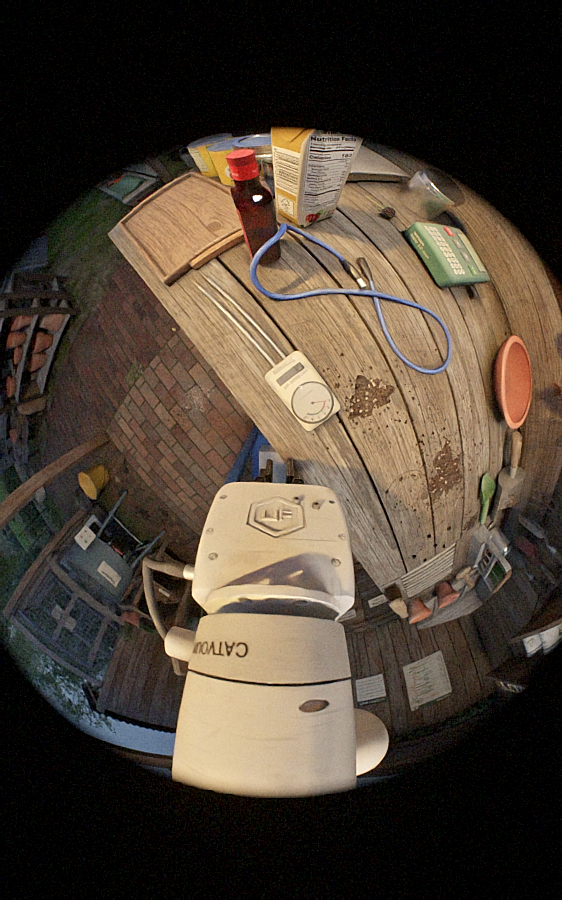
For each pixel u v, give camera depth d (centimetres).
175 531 162.8
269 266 16.6
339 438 27.3
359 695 82.1
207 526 11.3
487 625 48.0
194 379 103.9
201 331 20.8
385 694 69.1
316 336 21.2
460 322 16.7
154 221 8.6
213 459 127.4
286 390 22.5
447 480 29.9
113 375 98.3
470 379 21.0
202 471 131.8
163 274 14.7
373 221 10.4
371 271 15.8
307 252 15.3
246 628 5.2
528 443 21.6
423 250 10.3
